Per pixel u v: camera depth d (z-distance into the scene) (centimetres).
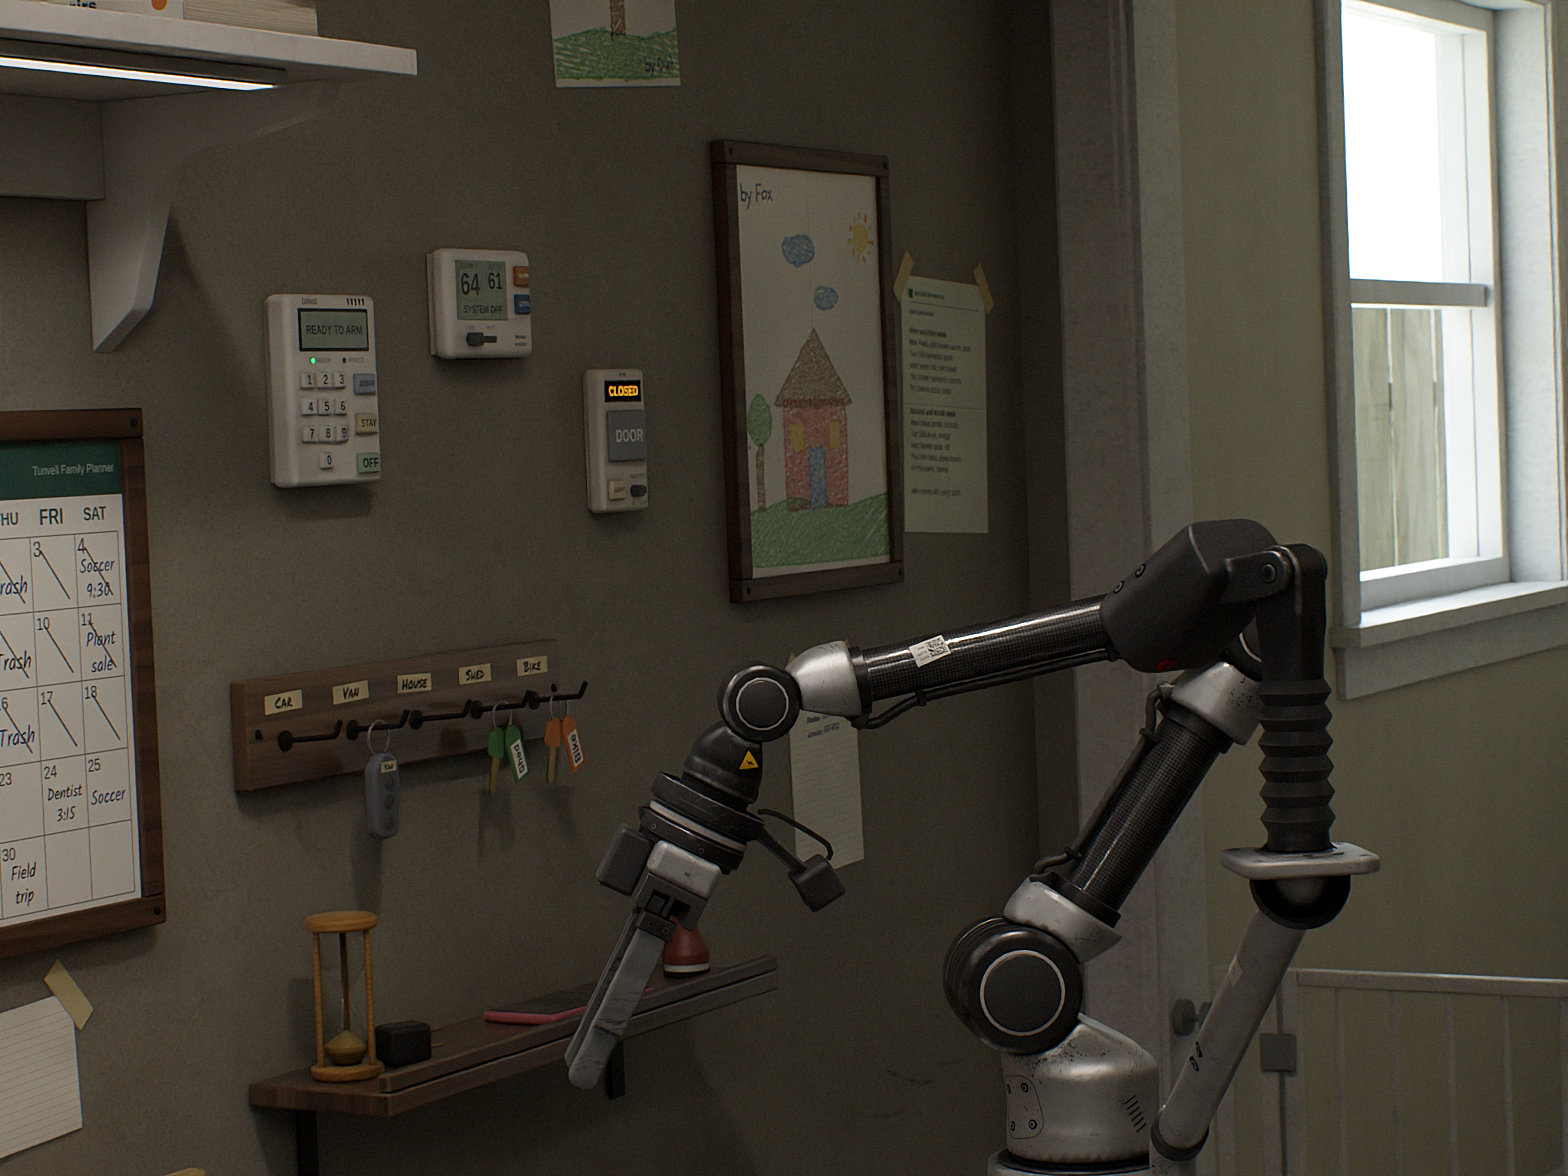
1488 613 525.3
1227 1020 176.5
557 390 310.0
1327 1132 475.6
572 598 311.7
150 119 251.5
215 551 267.7
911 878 368.6
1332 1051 477.7
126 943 257.9
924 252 373.2
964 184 381.9
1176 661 164.9
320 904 278.7
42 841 248.4
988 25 387.7
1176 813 207.3
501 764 301.4
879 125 364.6
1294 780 160.8
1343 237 482.0
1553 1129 565.7
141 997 259.4
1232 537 163.8
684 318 329.4
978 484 383.5
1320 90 476.9
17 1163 247.3
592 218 315.4
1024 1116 206.2
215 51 225.3
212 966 266.7
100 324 254.8
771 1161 341.7
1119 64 385.1
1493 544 574.6
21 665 246.7
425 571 291.9
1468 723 530.6
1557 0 571.5
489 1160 299.0
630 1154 319.0
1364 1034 488.9
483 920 298.7
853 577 354.5
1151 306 388.4
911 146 370.9
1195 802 397.5
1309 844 160.9
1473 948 531.3
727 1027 334.6
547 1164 306.9
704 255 332.8
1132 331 386.3
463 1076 272.0
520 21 305.6
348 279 283.1
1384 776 497.5
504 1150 301.0
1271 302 461.5
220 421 268.4
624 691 319.1
